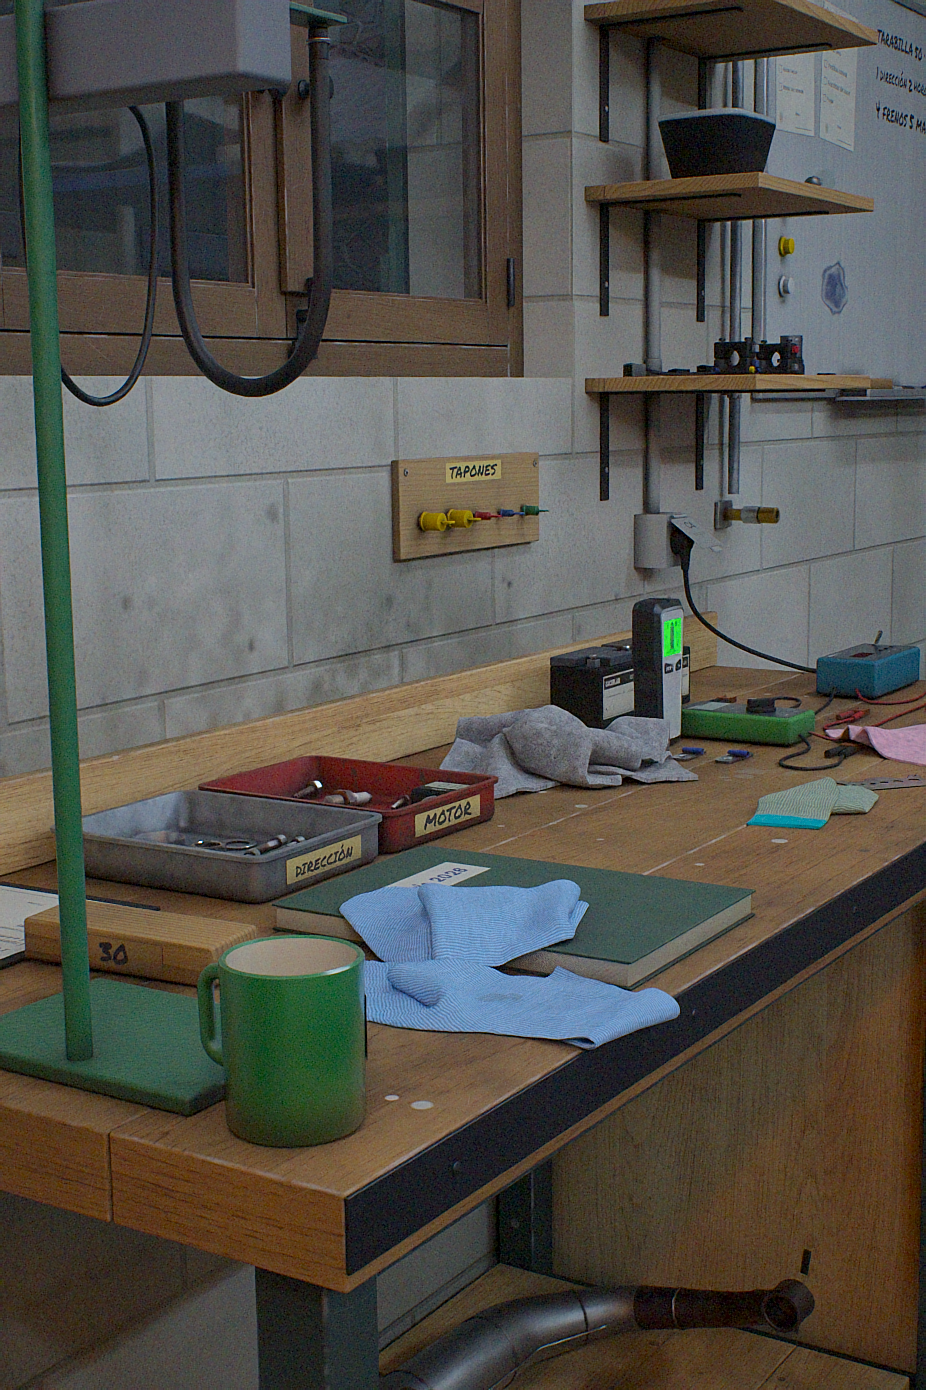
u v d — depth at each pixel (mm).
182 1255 1854
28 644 1615
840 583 3214
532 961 1295
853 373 3151
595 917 1359
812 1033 2125
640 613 2086
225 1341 1923
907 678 2517
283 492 1898
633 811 1800
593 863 1601
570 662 2245
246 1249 982
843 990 2096
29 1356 1683
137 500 1717
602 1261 2326
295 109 1959
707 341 2701
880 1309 2128
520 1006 1209
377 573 2048
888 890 1587
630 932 1320
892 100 3207
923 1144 2017
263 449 1865
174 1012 1187
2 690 1594
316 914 1390
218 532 1817
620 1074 1184
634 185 2328
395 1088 1084
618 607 2531
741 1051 2178
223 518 1822
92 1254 1743
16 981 1296
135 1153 1017
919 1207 2084
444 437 2140
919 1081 2062
